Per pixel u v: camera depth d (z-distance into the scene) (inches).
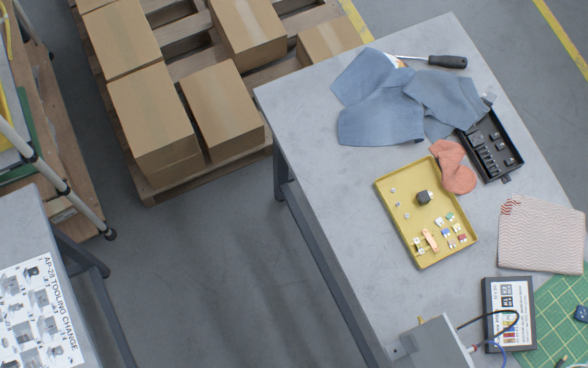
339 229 58.51
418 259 57.61
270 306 88.77
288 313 88.50
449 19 66.79
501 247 58.08
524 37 105.49
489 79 64.42
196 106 86.70
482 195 60.03
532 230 58.59
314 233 92.61
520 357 54.63
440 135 61.80
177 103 79.70
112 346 85.94
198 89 87.60
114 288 88.83
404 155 61.20
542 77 102.87
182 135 78.23
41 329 54.28
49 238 57.27
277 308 88.70
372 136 61.55
